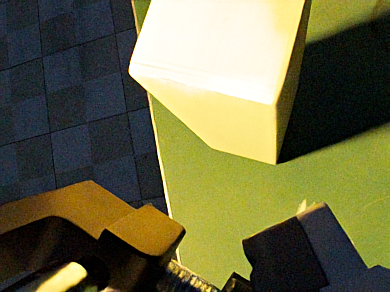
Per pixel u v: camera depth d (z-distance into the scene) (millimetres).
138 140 1232
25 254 59
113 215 72
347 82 339
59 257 62
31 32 1392
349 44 344
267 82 141
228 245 340
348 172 327
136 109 1250
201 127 247
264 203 339
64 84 1325
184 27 152
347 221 322
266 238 55
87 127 1279
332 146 334
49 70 1348
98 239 60
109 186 1230
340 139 333
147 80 159
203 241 346
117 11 1323
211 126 231
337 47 346
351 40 344
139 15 395
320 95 343
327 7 353
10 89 1374
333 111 338
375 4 344
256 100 141
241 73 144
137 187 1209
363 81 336
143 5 396
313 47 350
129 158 1229
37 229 58
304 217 55
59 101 1319
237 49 146
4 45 1412
